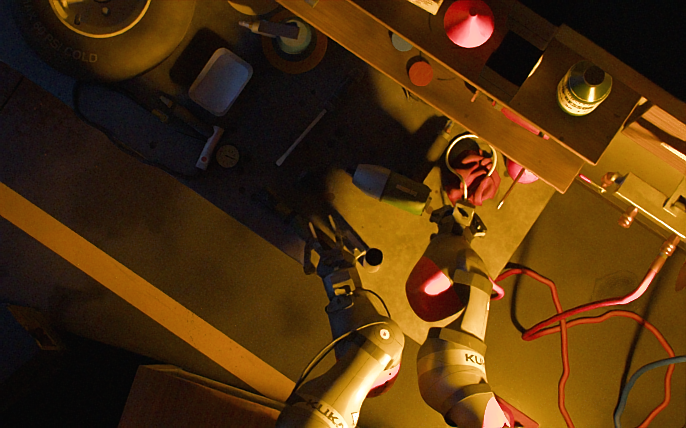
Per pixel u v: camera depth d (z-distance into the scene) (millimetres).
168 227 4667
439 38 3111
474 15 3013
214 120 3806
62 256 4660
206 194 3791
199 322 4643
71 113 4696
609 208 4670
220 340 4638
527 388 4626
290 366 4632
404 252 3778
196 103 3809
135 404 3911
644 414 4619
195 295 4650
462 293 3402
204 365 4633
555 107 3099
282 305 4647
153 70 3816
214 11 3828
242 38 3823
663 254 3378
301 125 3805
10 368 4160
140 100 3796
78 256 4660
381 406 4622
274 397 4624
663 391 4625
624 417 4619
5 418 4621
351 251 3779
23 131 4691
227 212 3787
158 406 3910
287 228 3784
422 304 3400
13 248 4662
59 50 3673
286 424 3200
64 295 4650
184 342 4638
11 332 4168
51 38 3673
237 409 3909
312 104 3809
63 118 4695
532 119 3097
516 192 3790
